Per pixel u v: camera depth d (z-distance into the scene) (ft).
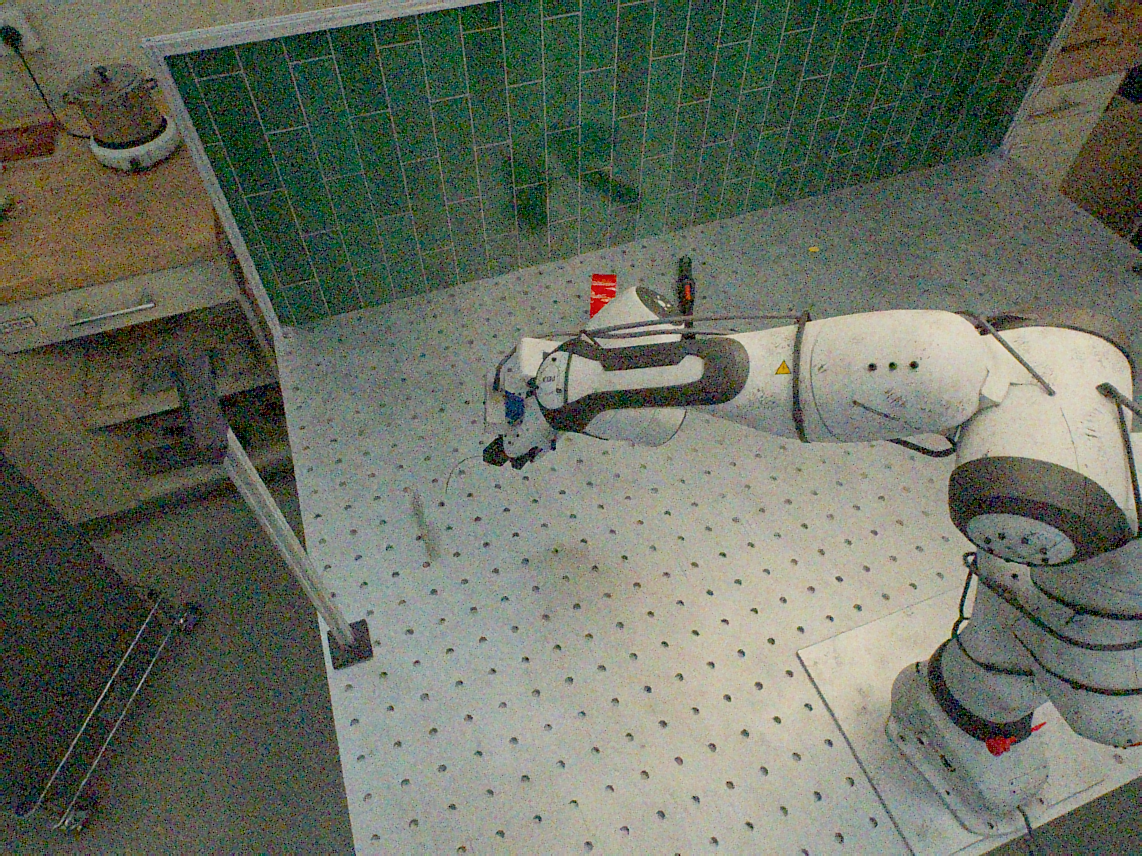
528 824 3.138
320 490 4.233
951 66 5.442
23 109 6.002
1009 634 2.725
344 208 4.561
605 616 3.725
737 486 4.208
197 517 6.973
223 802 5.419
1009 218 5.747
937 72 5.438
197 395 2.139
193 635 6.235
